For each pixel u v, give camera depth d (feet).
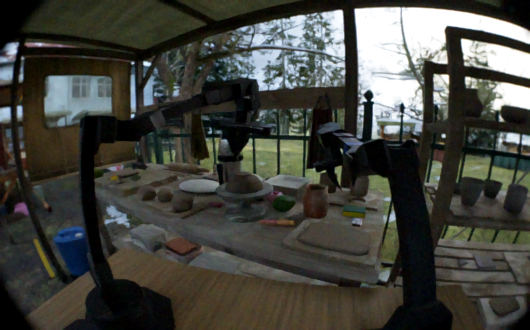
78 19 2.599
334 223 2.232
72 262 3.893
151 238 4.424
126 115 34.883
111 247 4.569
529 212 1.466
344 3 2.726
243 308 1.317
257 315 1.255
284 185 3.259
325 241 1.846
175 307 1.270
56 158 19.711
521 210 1.500
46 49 2.802
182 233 2.582
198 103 1.264
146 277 1.553
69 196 9.705
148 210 2.606
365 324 1.116
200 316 1.214
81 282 1.313
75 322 0.768
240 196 2.212
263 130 1.699
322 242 1.831
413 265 0.731
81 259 4.064
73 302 1.063
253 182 2.353
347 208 2.525
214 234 2.095
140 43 4.727
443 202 1.679
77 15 2.439
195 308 1.284
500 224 1.450
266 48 16.181
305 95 3.453
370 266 1.512
